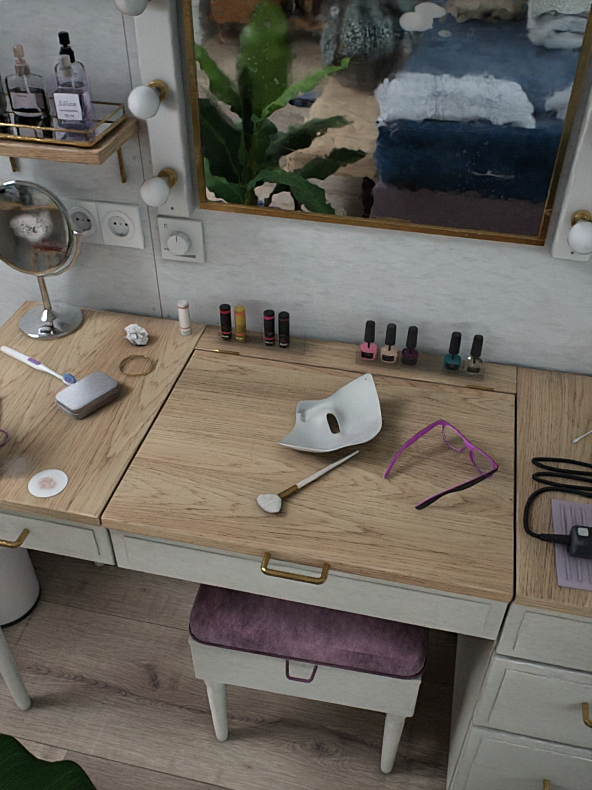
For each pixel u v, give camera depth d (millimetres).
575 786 1221
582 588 938
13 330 1367
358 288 1281
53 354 1312
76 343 1337
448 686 1652
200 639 1276
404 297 1272
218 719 1485
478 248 1186
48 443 1138
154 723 1583
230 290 1342
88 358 1303
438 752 1540
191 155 1194
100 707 1609
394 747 1427
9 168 1284
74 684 1649
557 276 1186
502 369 1288
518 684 1074
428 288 1251
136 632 1751
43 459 1111
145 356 1297
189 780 1493
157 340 1346
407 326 1308
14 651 1710
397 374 1275
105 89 1156
